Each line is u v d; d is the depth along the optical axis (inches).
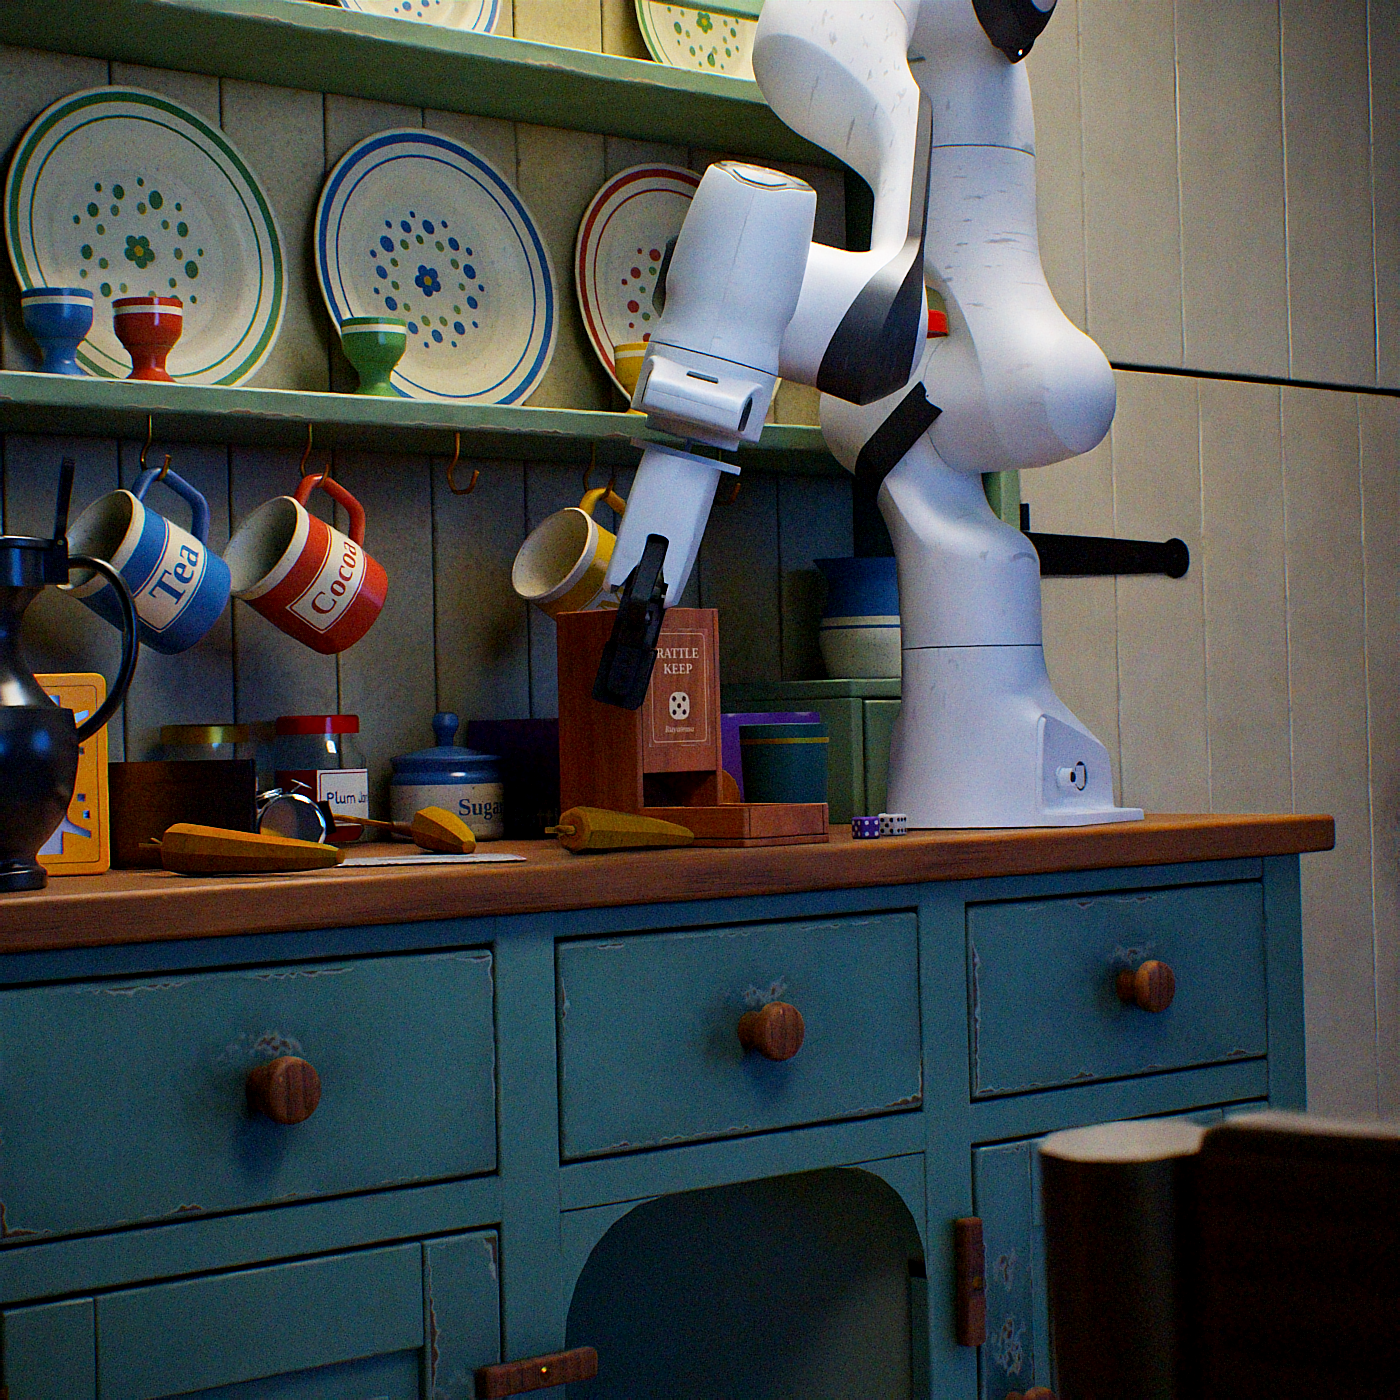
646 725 87.51
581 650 88.87
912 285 83.44
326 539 86.39
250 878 73.26
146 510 82.79
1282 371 130.83
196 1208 70.76
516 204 100.29
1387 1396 16.95
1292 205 131.65
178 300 85.82
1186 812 125.59
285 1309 72.41
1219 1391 17.67
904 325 82.96
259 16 86.27
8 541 69.34
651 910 80.76
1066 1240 18.17
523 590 94.17
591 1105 79.05
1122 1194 17.91
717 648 89.50
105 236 89.86
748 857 81.98
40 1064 68.09
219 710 92.80
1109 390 93.75
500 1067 77.10
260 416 85.98
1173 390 125.77
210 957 71.32
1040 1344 91.27
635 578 80.59
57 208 88.88
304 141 95.54
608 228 103.03
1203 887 96.77
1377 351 135.75
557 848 87.22
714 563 107.02
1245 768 128.37
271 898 71.43
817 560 106.07
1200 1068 96.58
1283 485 130.80
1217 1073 96.98
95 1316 68.96
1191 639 126.13
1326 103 133.55
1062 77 121.45
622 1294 97.65
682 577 80.34
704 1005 81.86
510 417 92.13
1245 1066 97.97
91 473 89.97
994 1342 89.32
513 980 77.45
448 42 90.91
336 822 91.46
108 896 68.48
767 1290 93.02
